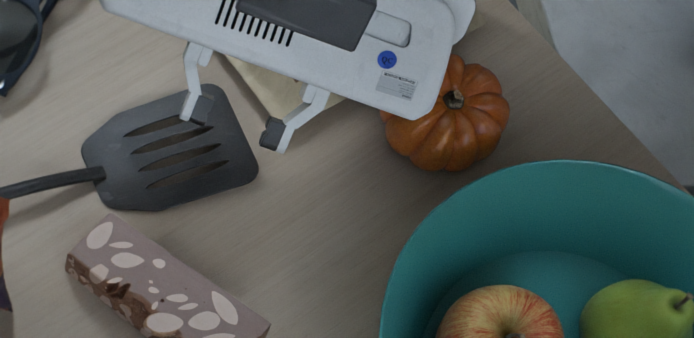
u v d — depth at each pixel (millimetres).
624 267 999
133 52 1003
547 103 1050
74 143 968
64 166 960
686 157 1285
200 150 983
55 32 998
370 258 976
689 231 969
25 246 934
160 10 853
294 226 975
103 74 992
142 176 963
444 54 879
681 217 967
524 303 908
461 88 984
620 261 998
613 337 919
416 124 967
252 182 981
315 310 954
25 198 947
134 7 851
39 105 974
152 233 954
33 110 972
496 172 939
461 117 973
